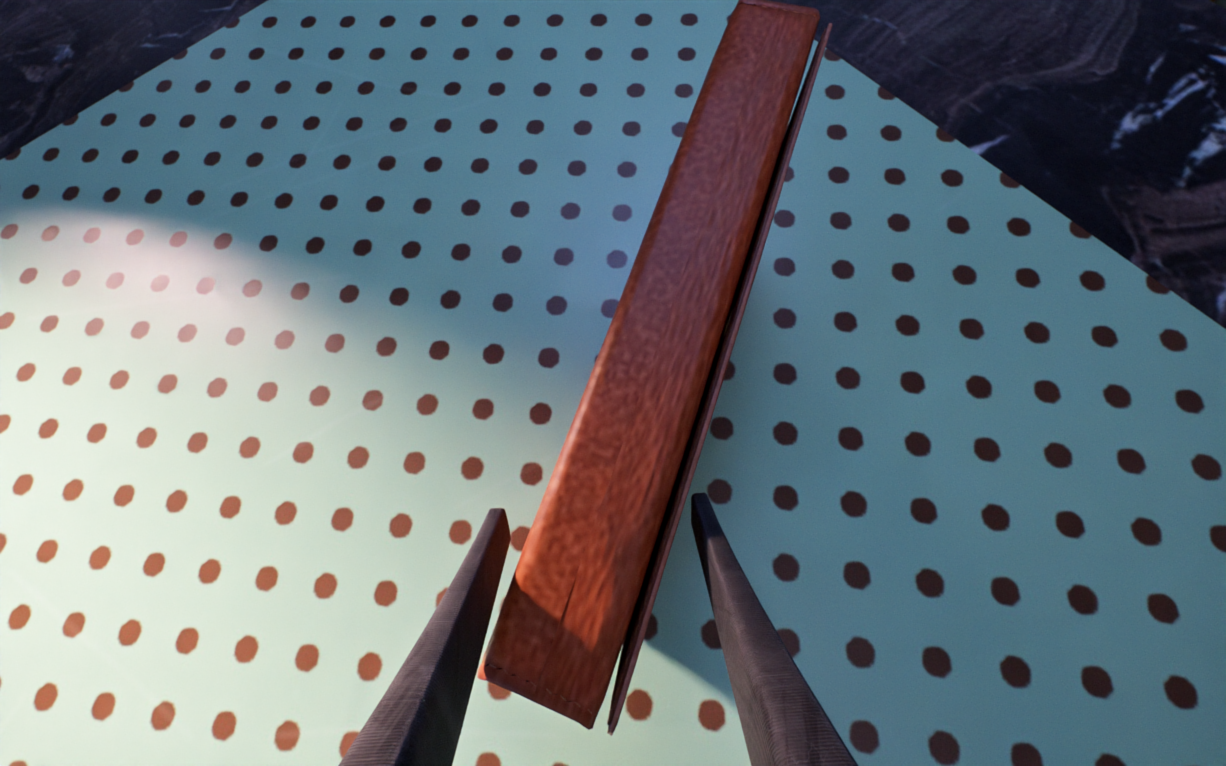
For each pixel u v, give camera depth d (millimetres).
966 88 227
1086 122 217
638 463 88
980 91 226
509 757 158
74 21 293
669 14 253
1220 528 162
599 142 231
